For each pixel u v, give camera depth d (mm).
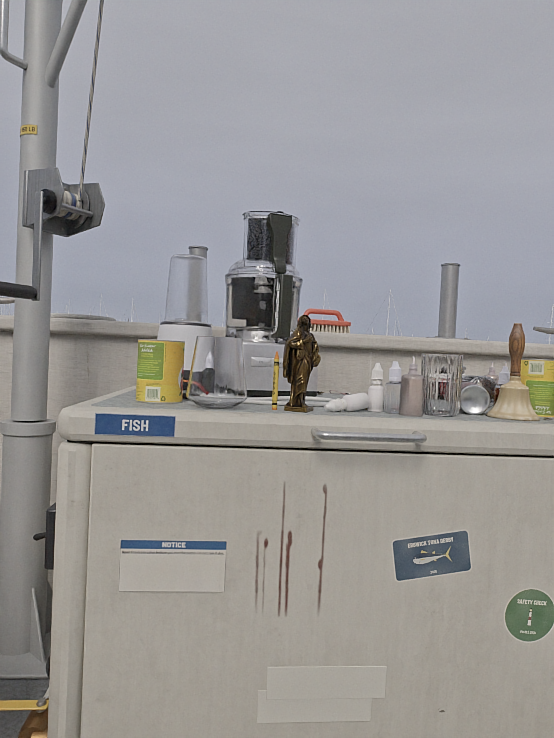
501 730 793
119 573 732
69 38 1123
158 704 743
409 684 777
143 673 740
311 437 748
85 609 732
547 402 899
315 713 764
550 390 899
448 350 1451
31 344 1159
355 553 763
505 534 784
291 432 745
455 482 774
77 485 725
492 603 785
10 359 1372
